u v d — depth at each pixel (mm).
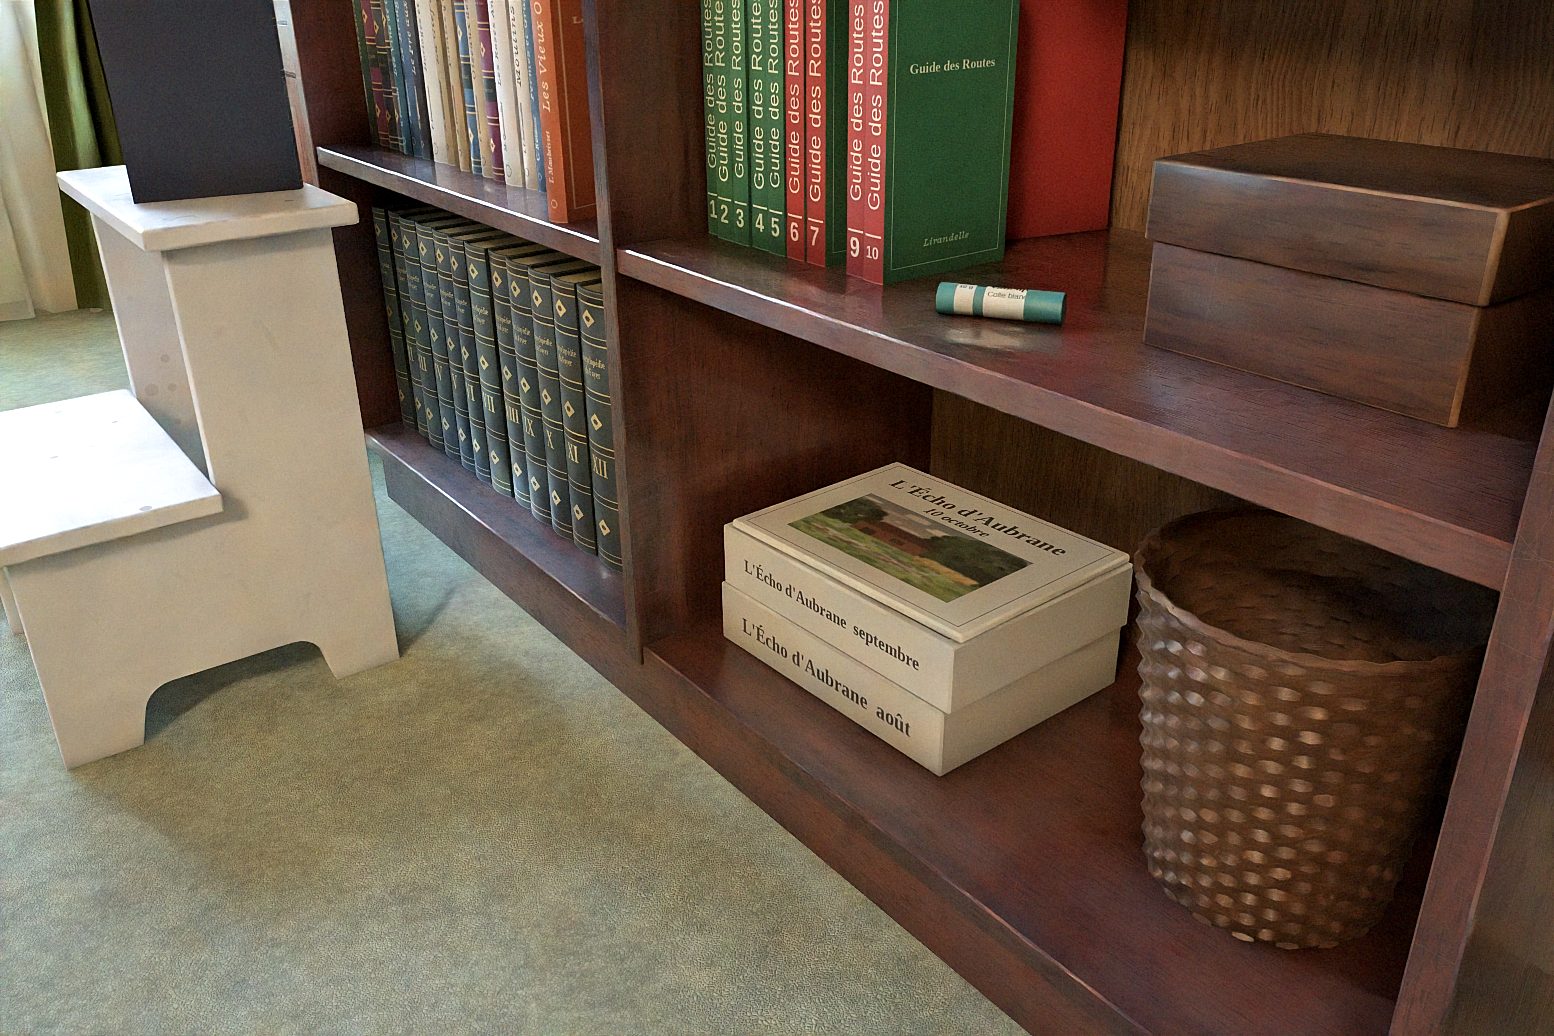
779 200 980
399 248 1602
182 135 1186
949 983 952
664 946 992
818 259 964
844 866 1052
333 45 1553
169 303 1442
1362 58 874
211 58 1173
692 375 1127
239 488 1227
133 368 1442
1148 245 1010
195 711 1308
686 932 1005
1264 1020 773
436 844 1109
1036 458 1226
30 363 2417
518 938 1002
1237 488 611
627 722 1276
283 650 1418
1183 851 843
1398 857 797
